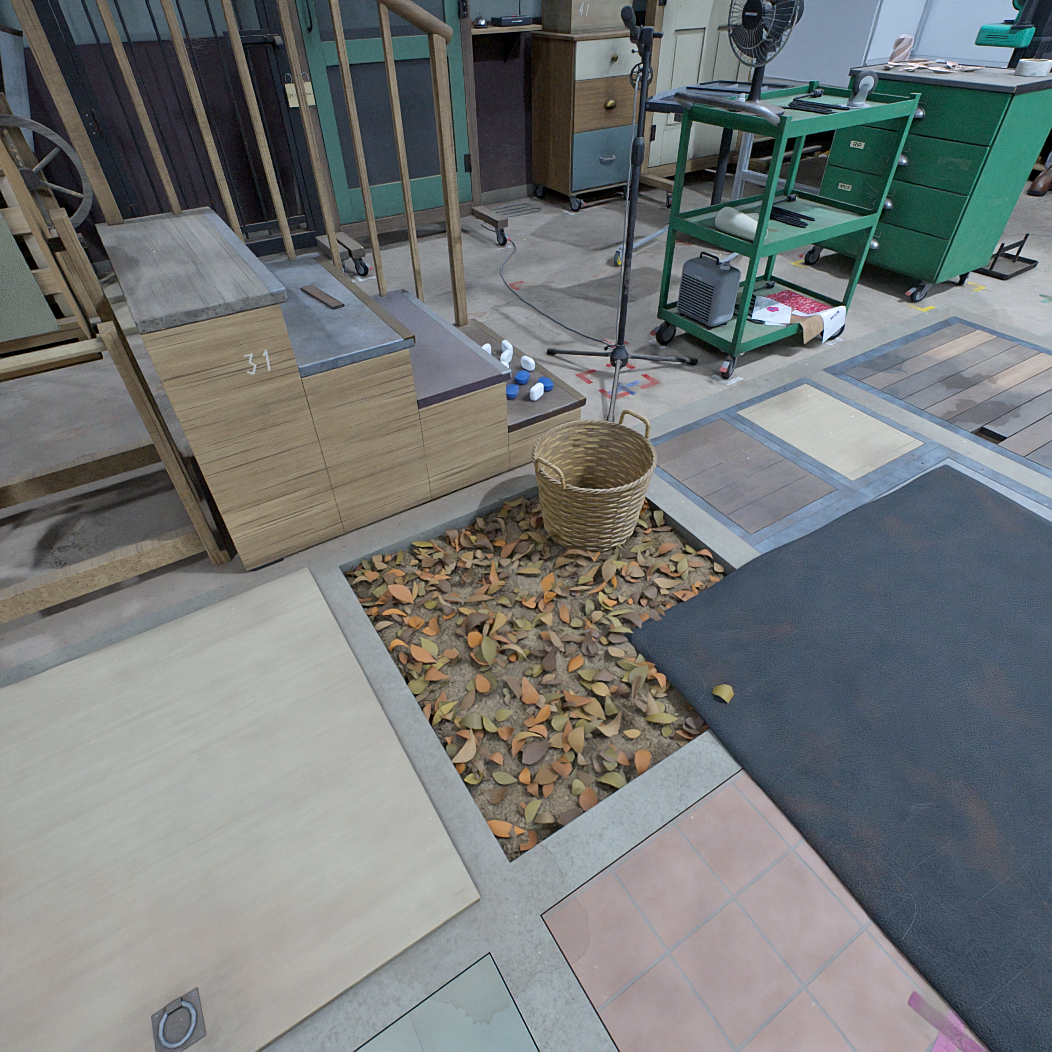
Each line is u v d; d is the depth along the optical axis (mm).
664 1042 968
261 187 3579
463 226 3997
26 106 2910
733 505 1913
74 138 1581
